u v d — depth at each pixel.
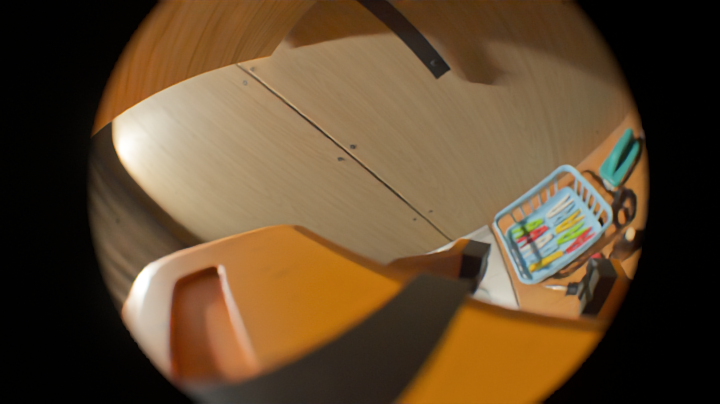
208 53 0.091
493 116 0.245
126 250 0.352
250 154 0.310
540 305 0.208
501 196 0.346
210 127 0.272
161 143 0.288
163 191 0.401
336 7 0.166
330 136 0.286
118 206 0.382
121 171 0.357
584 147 0.243
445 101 0.240
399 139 0.284
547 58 0.165
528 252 0.280
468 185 0.332
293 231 0.071
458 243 0.071
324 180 0.341
